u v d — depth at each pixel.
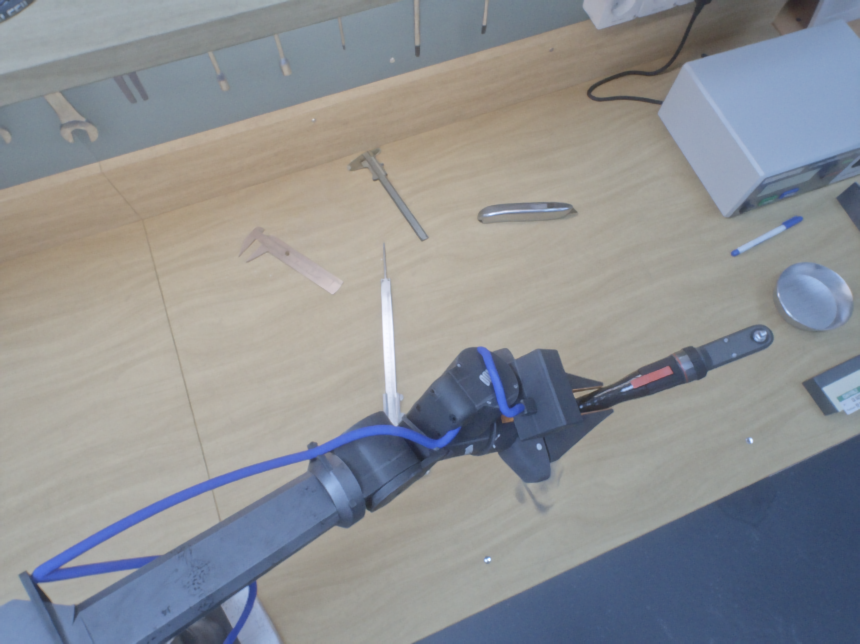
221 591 0.336
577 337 0.828
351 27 0.744
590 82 1.012
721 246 0.892
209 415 0.770
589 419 0.596
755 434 0.781
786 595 1.533
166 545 0.708
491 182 0.926
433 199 0.911
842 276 0.878
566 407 0.451
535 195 0.919
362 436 0.383
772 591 1.535
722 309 0.851
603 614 1.503
